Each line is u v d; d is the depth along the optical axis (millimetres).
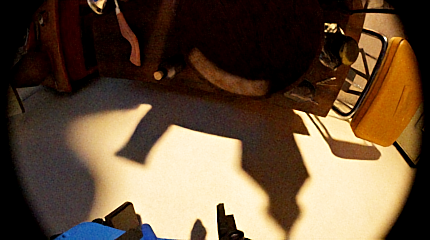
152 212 160
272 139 340
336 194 197
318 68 242
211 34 226
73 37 300
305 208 181
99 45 276
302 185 226
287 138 351
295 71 210
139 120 329
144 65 303
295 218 167
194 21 197
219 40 236
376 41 433
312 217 164
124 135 277
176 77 313
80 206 120
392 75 122
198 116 381
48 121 231
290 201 197
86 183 158
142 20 237
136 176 204
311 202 190
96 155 212
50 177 125
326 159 290
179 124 341
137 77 325
